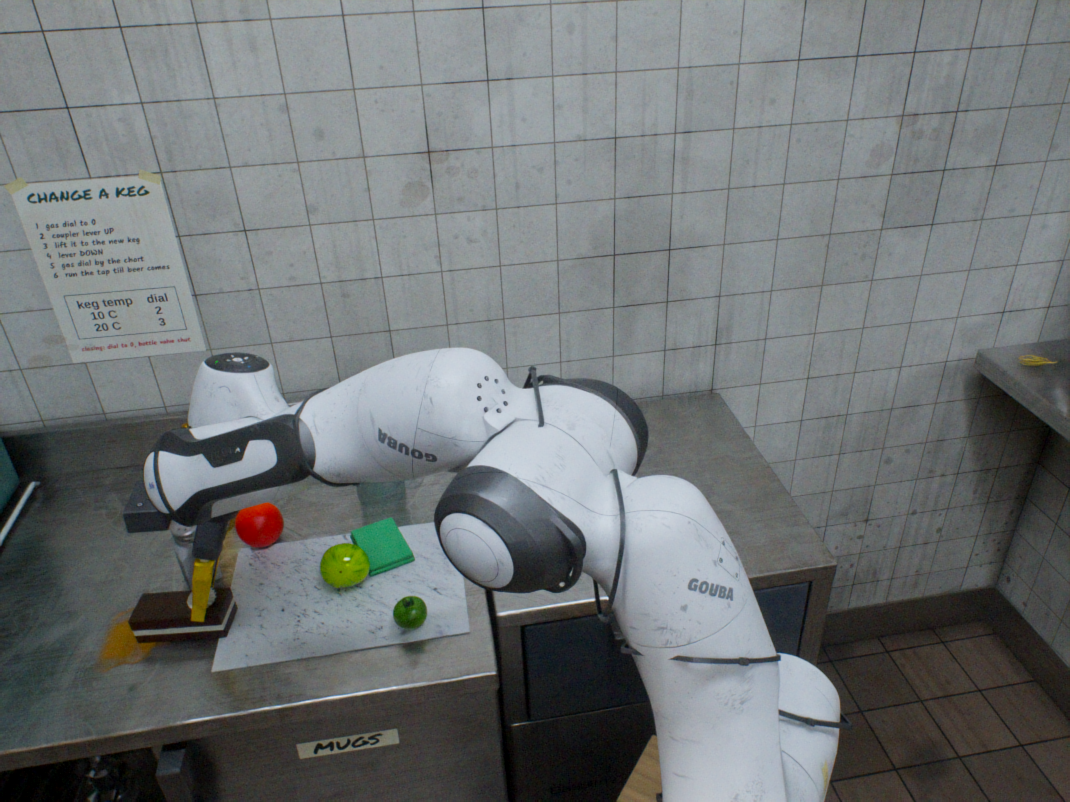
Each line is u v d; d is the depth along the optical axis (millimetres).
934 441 1771
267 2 1133
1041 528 1874
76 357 1341
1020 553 1954
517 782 1312
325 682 1021
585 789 1353
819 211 1443
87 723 981
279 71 1180
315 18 1153
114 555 1238
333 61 1185
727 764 626
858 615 2018
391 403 670
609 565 610
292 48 1168
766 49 1284
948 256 1537
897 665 2000
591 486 623
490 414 657
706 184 1381
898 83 1349
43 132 1167
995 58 1357
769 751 631
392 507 1316
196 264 1300
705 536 601
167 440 815
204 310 1341
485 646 1063
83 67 1135
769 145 1365
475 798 1186
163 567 1212
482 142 1281
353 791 1130
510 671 1176
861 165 1412
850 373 1637
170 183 1232
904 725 1855
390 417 670
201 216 1264
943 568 1989
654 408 1547
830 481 1778
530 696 1209
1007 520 1941
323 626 1098
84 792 1385
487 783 1173
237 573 1192
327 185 1273
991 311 1620
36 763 968
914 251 1519
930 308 1591
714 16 1245
